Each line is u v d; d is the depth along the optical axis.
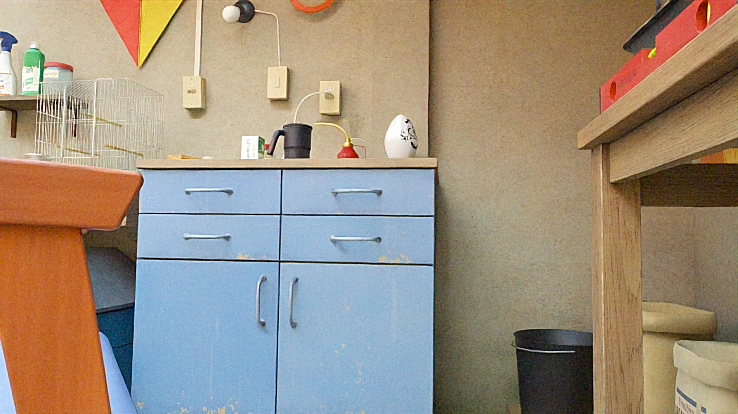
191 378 1.588
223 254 1.600
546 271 1.899
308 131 1.672
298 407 1.540
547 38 1.952
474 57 1.984
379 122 1.948
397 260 1.530
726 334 1.623
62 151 1.832
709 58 0.555
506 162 1.943
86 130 2.174
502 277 1.917
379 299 1.529
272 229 1.585
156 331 1.612
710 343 1.375
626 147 0.921
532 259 1.908
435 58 2.004
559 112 1.930
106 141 2.158
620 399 0.987
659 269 1.852
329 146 2.035
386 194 1.546
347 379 1.527
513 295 1.908
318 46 2.067
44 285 0.295
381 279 1.532
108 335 1.672
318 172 1.577
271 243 1.582
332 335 1.541
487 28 1.985
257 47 2.098
